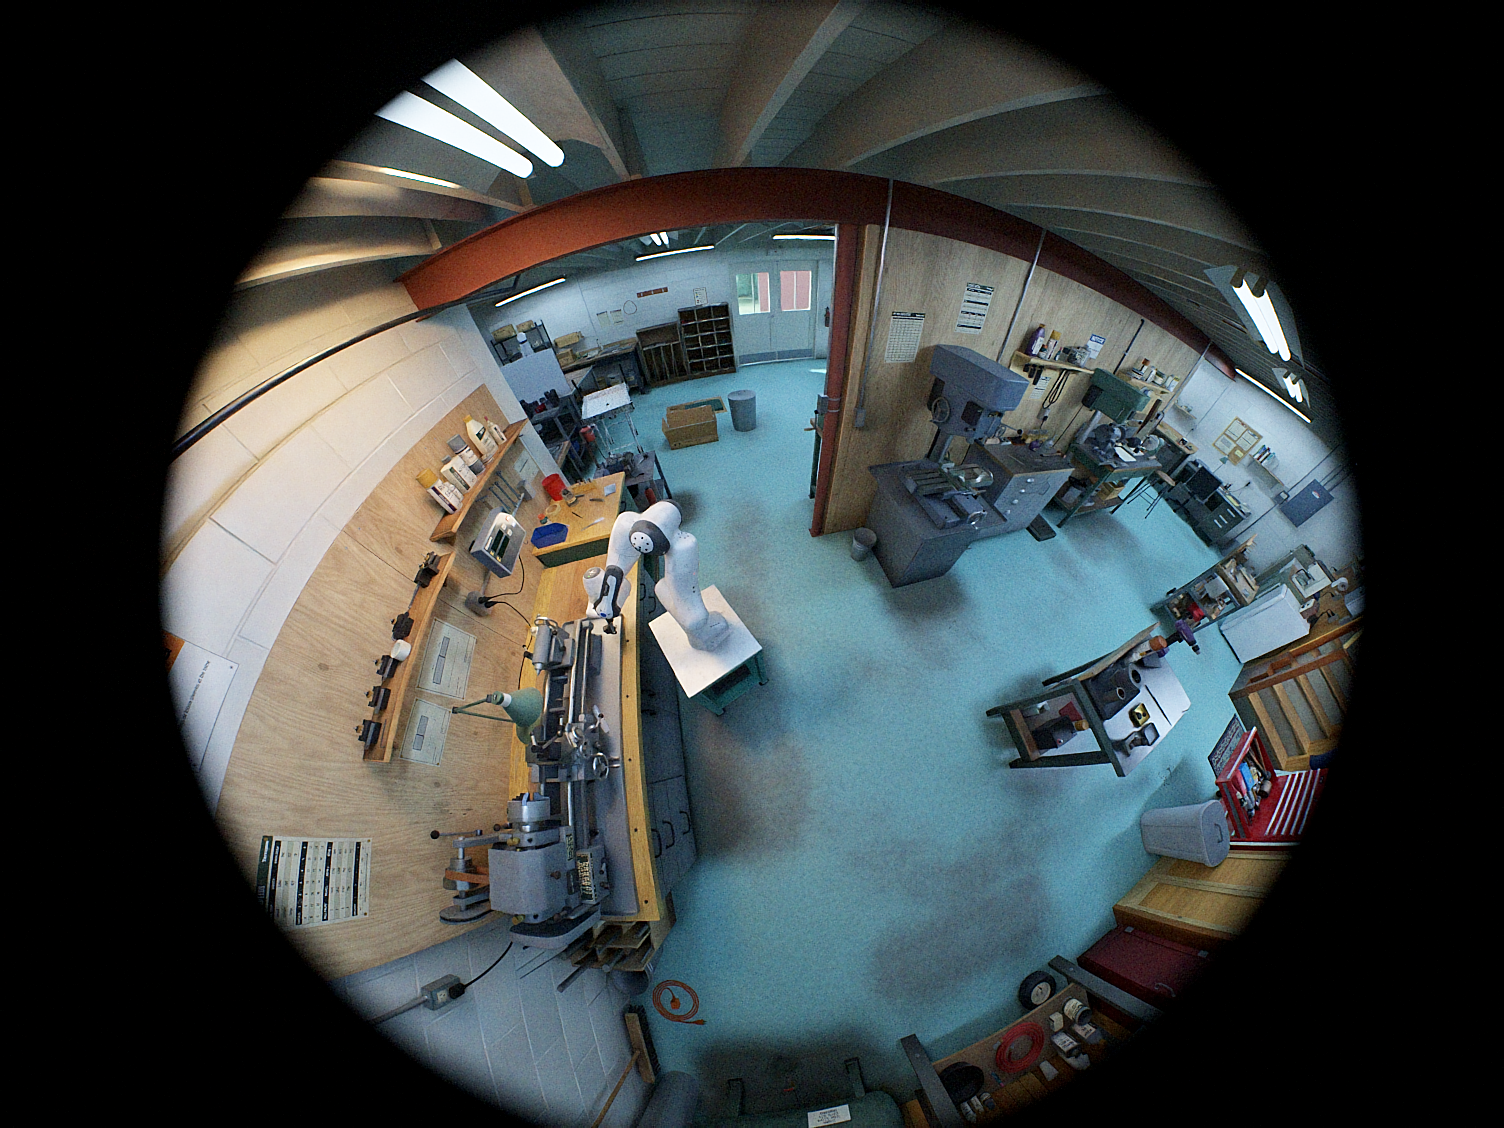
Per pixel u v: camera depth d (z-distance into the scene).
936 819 1.307
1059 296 1.022
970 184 0.668
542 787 0.746
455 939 0.359
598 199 0.609
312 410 0.338
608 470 2.262
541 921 0.426
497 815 0.756
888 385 1.501
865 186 0.701
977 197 0.685
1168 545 2.278
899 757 1.541
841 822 1.365
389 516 0.627
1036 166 0.291
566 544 1.468
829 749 1.609
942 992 0.706
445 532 0.798
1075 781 1.250
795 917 1.077
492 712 0.930
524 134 0.147
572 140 0.425
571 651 1.007
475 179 0.210
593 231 0.700
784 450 3.431
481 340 1.060
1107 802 1.108
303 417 0.316
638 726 1.041
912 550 1.859
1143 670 0.882
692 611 0.937
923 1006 0.675
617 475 1.804
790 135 0.627
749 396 3.387
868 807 1.398
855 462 1.957
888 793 1.430
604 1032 0.509
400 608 0.639
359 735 0.390
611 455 2.246
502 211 0.535
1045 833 1.120
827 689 1.823
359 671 0.459
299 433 0.313
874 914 1.047
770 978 0.874
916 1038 0.545
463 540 0.967
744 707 1.788
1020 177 0.479
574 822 0.699
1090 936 0.652
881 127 0.358
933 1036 0.545
